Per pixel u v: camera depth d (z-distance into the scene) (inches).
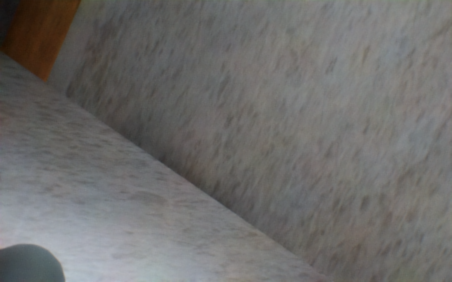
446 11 36.55
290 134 39.71
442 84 36.57
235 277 31.58
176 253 31.54
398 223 37.32
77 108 39.50
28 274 8.31
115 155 36.72
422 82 36.97
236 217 35.82
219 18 41.51
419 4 37.09
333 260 38.63
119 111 44.02
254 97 40.58
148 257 30.60
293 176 39.60
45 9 45.95
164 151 42.75
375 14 37.98
